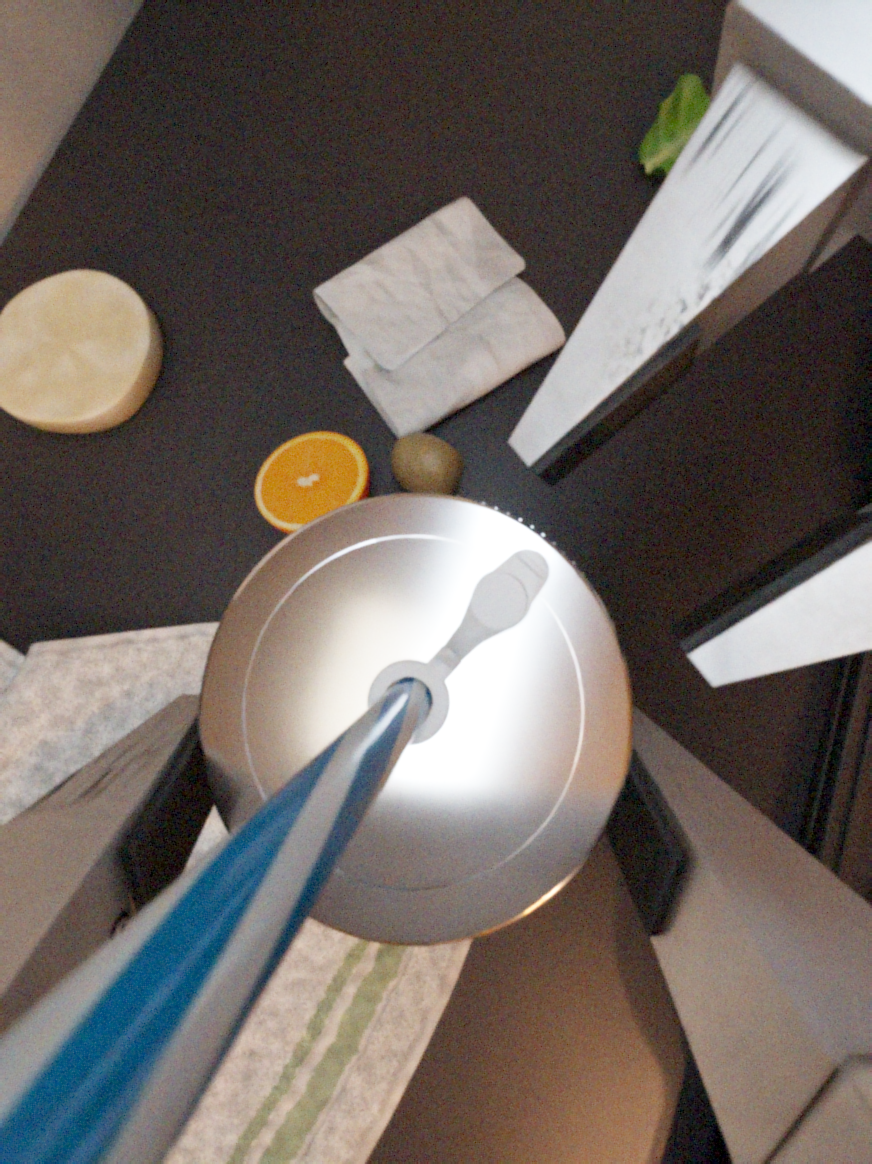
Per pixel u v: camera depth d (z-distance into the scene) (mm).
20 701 309
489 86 409
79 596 342
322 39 419
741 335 369
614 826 88
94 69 448
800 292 374
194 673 328
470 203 374
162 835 72
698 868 66
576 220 387
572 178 393
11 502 354
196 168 399
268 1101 286
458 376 343
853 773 301
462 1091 290
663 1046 292
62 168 401
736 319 86
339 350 371
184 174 398
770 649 69
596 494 349
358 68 414
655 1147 284
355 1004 294
